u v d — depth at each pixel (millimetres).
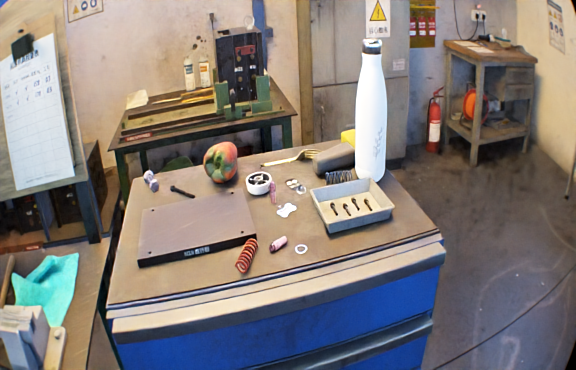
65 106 820
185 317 576
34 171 820
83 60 2542
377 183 852
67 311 756
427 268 656
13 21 693
